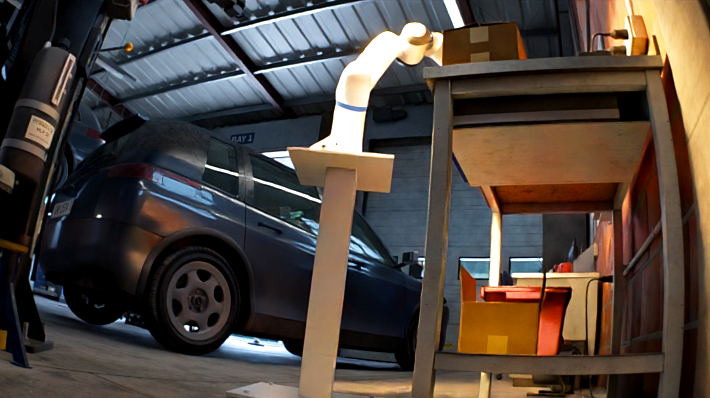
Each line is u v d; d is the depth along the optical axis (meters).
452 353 0.935
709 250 0.667
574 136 1.069
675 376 0.719
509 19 6.454
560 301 1.398
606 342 2.374
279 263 3.203
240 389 1.366
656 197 1.232
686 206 0.889
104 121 11.294
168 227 2.567
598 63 0.973
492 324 1.089
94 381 0.964
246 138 9.645
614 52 1.274
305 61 8.060
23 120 1.153
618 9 1.543
